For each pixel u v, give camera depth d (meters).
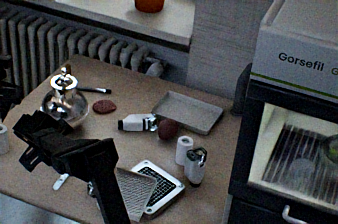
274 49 1.036
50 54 2.206
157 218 1.433
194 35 1.839
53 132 1.188
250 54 1.795
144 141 1.675
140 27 1.886
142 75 1.963
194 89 1.919
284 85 1.068
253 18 1.725
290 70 1.046
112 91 1.870
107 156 1.006
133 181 1.479
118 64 2.158
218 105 1.854
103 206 0.994
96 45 2.116
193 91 1.908
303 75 1.041
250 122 1.145
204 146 1.678
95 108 1.773
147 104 1.827
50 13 2.285
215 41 1.820
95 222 1.405
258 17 1.716
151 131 1.716
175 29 1.872
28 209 1.377
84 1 1.984
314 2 1.118
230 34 1.785
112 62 2.107
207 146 1.680
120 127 1.690
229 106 1.855
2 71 1.387
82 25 2.253
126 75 1.955
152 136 1.697
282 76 1.059
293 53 1.025
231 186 1.257
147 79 1.945
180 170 1.585
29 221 1.346
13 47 2.267
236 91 1.780
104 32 2.229
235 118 1.804
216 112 1.817
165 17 1.936
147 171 1.543
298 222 1.185
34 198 1.454
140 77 1.952
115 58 2.095
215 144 1.690
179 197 1.499
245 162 1.206
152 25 1.881
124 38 2.206
